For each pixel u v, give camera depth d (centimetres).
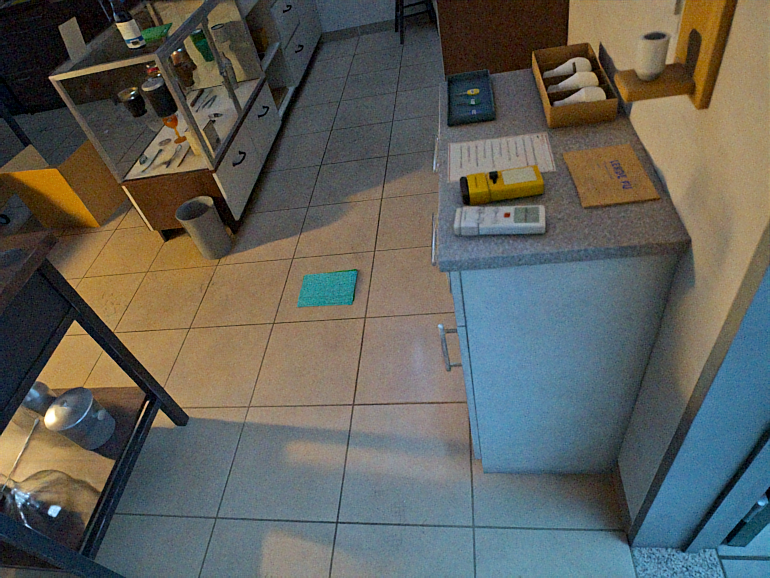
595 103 103.0
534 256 84.3
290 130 334.1
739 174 62.4
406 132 299.7
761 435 84.0
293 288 225.3
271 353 201.3
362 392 179.4
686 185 78.8
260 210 274.8
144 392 169.6
